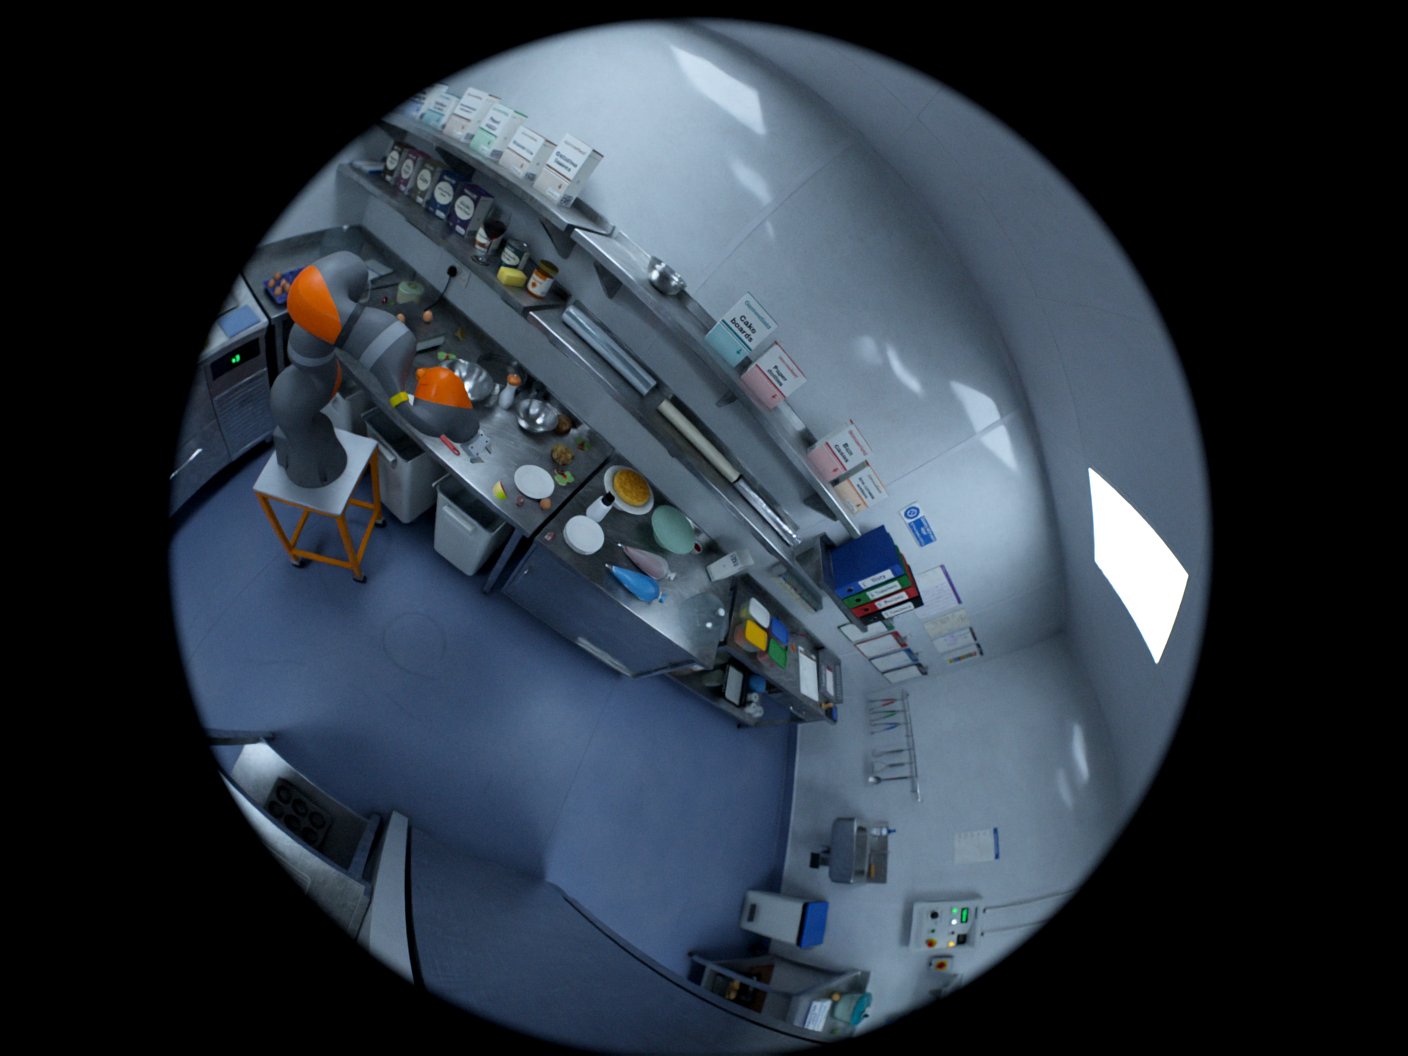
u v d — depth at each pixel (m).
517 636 1.701
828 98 0.457
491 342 1.323
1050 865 0.701
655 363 1.266
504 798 1.241
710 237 0.906
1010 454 1.063
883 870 1.440
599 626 1.553
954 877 1.099
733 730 2.461
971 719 1.753
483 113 0.520
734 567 1.619
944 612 1.733
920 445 1.184
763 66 0.428
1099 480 0.638
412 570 1.439
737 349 0.999
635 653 1.698
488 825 1.122
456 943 0.312
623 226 0.927
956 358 0.929
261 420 0.818
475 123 0.543
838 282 0.904
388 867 0.452
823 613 2.013
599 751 1.693
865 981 0.847
